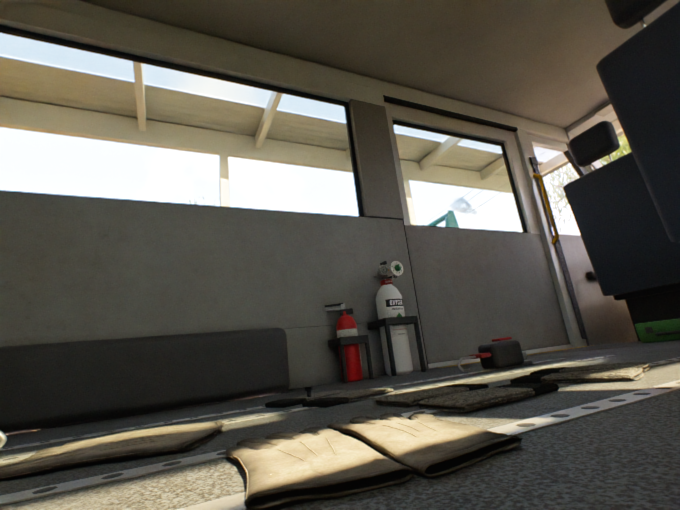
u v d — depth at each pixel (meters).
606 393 0.478
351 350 1.451
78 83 2.662
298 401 0.793
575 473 0.217
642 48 1.263
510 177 2.553
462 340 1.922
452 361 1.858
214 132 3.311
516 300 2.180
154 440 0.458
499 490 0.206
